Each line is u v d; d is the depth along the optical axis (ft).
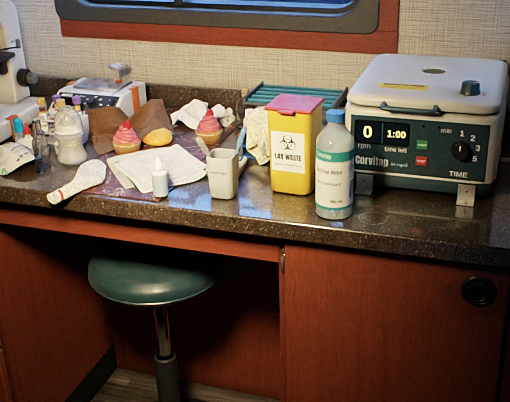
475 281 4.771
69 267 7.246
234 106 6.889
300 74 6.639
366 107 5.095
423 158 5.073
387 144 5.125
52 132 6.538
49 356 7.090
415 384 5.238
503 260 4.545
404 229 4.773
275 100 5.180
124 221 5.542
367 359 5.279
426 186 5.163
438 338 5.033
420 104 4.952
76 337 7.515
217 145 6.145
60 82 7.369
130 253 6.461
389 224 4.839
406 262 4.881
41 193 5.447
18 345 6.602
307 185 5.216
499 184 5.344
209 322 7.755
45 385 7.081
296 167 5.166
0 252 6.217
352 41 6.359
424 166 5.106
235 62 6.785
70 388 7.516
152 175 5.208
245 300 7.501
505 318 4.826
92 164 5.771
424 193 5.242
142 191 5.349
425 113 4.845
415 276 4.901
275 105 5.084
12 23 6.538
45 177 5.661
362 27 6.275
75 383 7.597
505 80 5.352
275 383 7.806
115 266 6.285
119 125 6.330
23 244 6.505
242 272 7.377
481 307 4.843
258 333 7.615
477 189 5.067
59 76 7.398
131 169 5.593
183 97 7.015
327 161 4.750
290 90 6.294
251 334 7.648
